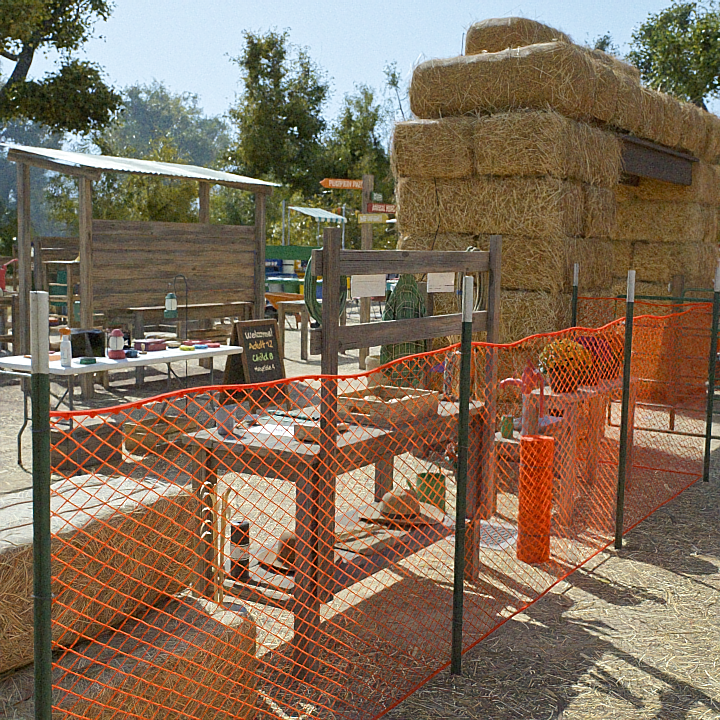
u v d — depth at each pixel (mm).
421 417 4303
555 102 7147
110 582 2956
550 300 7215
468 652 3968
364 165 45639
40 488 2033
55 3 40981
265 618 4278
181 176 10813
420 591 4650
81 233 9844
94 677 2703
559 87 7093
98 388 10736
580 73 7243
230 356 8536
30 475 6761
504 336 7384
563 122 7084
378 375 4697
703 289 10200
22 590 2659
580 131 7344
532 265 7272
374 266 3780
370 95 47168
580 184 7698
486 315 4656
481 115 7511
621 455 5328
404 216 7749
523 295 7322
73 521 2861
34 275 12052
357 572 3961
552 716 3448
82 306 9919
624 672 3819
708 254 10900
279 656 3891
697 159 10258
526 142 7086
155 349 7636
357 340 3717
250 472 3748
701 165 10325
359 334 3726
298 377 2791
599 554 5277
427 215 7642
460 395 3644
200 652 2955
